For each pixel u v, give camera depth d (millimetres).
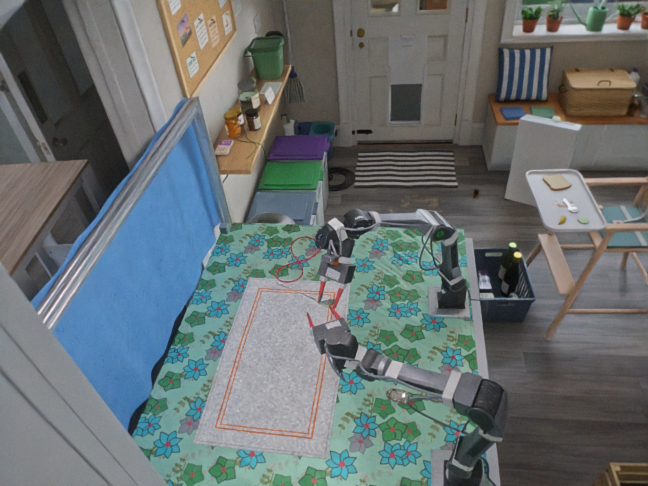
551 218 2218
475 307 1748
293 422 1478
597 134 3407
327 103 3977
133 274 1506
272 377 1601
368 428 1447
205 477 1380
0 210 2374
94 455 393
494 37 3467
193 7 2096
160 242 1659
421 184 3706
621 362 2459
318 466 1377
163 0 1819
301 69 3804
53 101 2733
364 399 1518
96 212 2901
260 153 3273
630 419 2237
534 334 2634
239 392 1570
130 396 1517
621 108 3303
